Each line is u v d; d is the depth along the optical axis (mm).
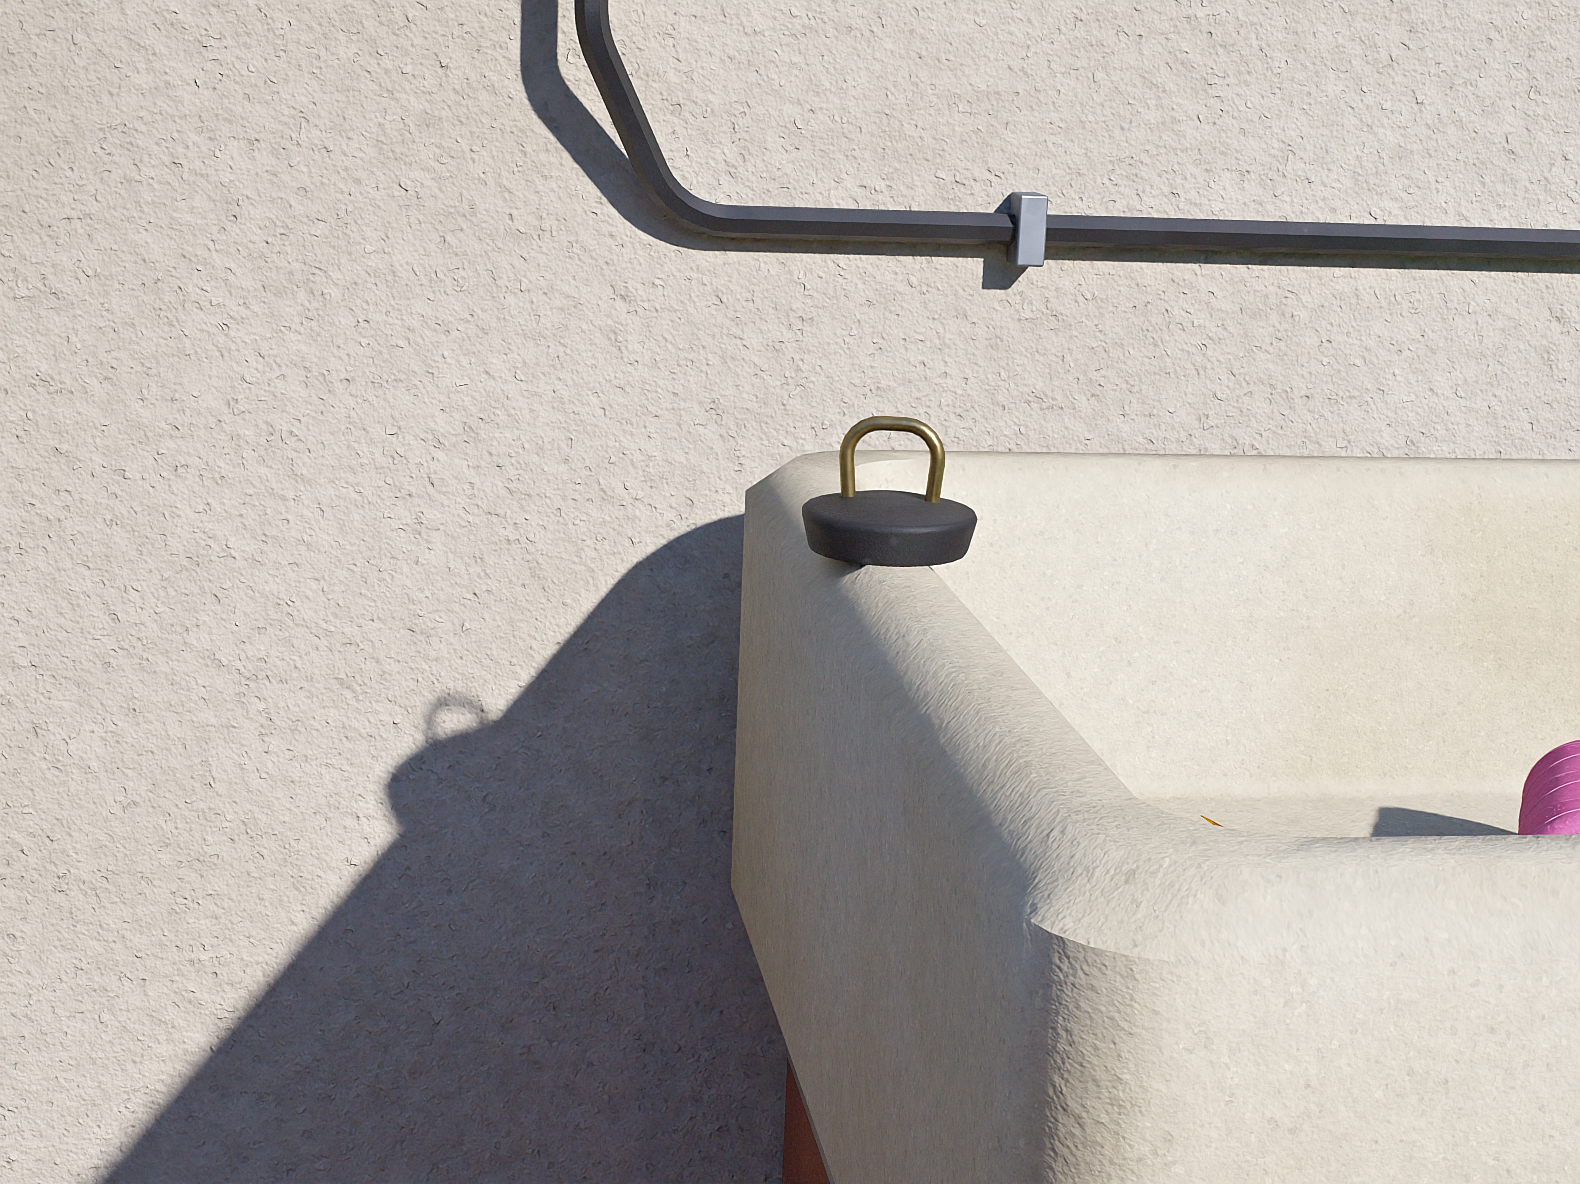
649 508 836
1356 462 813
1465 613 814
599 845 862
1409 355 863
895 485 779
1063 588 791
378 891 854
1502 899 421
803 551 685
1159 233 827
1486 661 819
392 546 826
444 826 852
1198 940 410
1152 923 413
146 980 849
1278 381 858
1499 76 844
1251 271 847
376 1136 875
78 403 799
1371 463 812
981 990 452
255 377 805
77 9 770
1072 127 826
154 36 775
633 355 822
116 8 772
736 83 806
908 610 588
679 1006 881
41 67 772
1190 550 794
